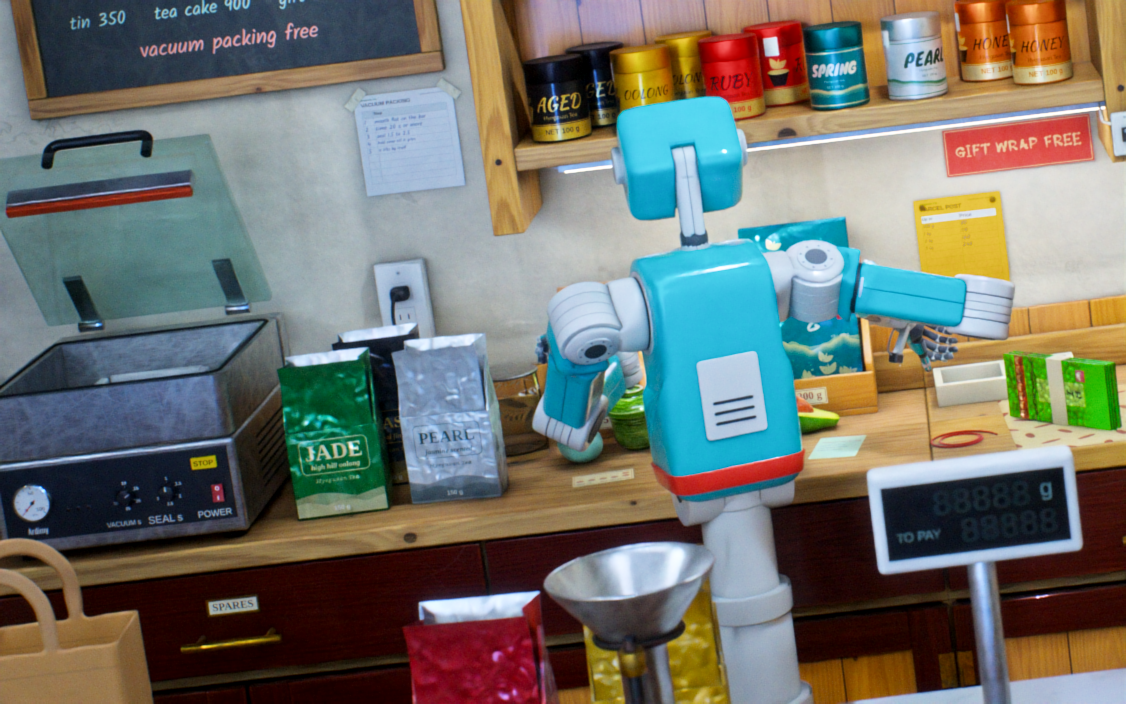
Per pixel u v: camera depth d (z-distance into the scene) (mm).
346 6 4067
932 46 3880
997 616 2293
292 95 4103
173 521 3754
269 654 3775
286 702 3787
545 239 4139
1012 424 3871
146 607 3764
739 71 3886
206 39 4077
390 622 3766
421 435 3816
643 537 3744
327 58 4081
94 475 3743
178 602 3763
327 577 3755
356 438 3805
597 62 3983
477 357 3824
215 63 4083
